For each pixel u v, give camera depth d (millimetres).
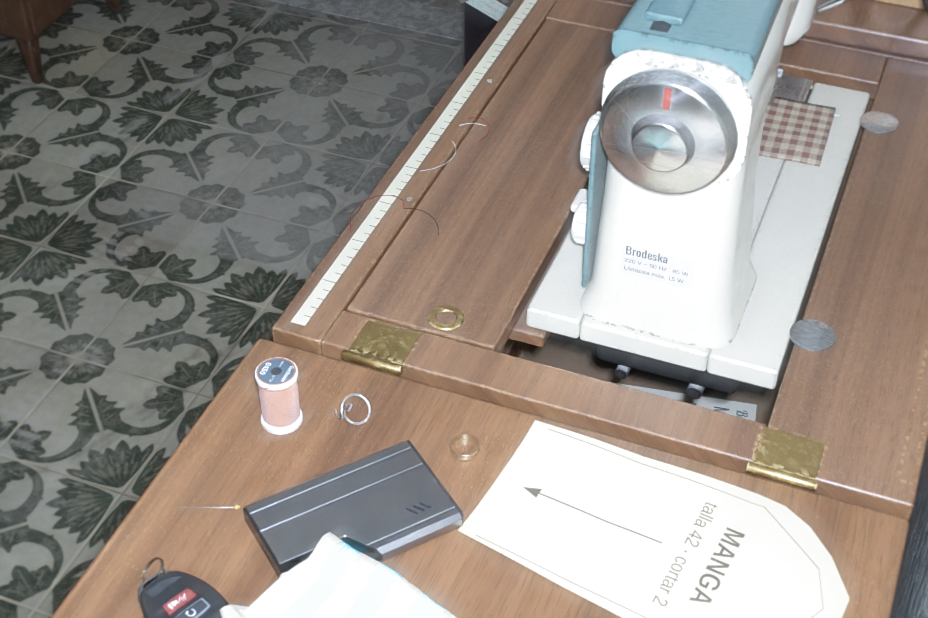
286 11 2825
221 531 857
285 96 2595
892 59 1255
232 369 2057
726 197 903
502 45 1273
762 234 1070
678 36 842
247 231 2298
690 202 911
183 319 2139
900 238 1066
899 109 1195
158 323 2132
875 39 1257
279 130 2513
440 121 1183
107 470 1911
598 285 986
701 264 938
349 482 870
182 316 2144
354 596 787
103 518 1849
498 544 845
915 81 1228
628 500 874
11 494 1880
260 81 2633
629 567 835
